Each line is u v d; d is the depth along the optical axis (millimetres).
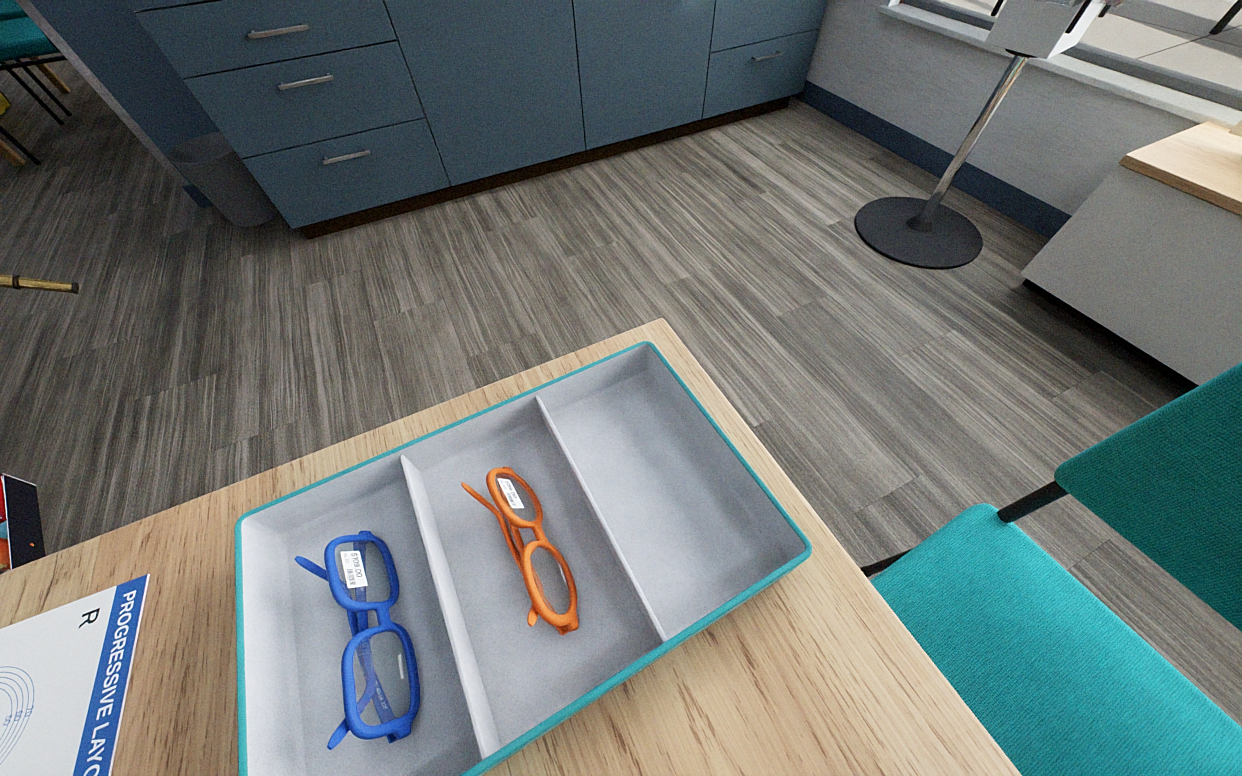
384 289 1586
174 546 298
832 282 1546
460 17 1432
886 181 1916
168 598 278
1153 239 1149
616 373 352
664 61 1828
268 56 1301
